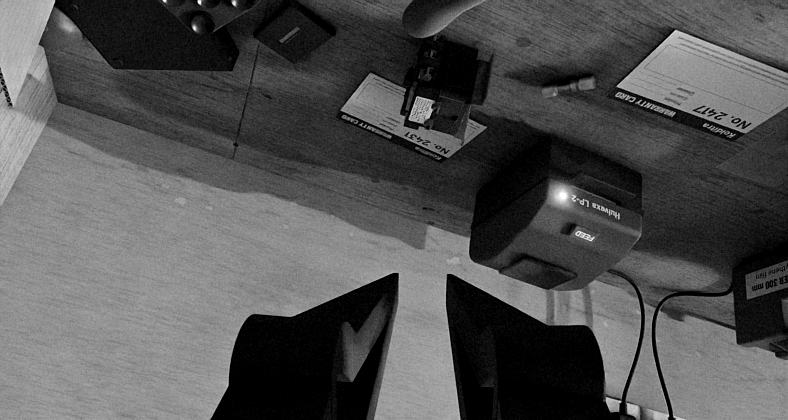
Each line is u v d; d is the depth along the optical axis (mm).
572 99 677
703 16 547
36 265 815
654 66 607
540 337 117
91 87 842
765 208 790
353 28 644
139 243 869
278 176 976
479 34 617
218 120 855
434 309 976
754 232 846
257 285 900
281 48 678
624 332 1076
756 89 608
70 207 857
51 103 870
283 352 117
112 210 874
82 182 875
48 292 808
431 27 547
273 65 724
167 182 915
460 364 162
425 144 805
